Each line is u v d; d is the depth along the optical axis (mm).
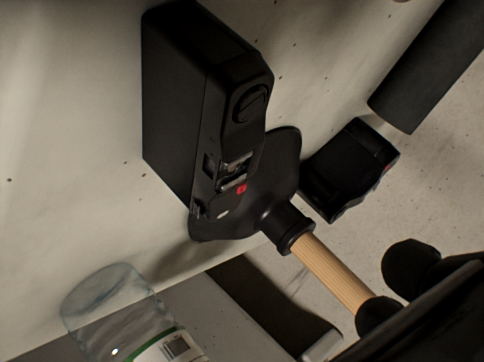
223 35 188
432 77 411
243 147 200
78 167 233
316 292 848
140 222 316
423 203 702
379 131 570
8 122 189
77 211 258
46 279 285
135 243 333
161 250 372
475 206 657
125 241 320
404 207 721
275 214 363
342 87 394
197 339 682
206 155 219
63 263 285
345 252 798
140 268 368
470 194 659
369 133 458
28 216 233
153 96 218
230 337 711
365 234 769
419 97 420
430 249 105
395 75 431
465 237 672
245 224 365
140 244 339
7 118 188
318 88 363
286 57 297
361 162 448
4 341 302
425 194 698
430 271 60
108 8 180
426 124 681
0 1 168
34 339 329
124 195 279
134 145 252
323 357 760
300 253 357
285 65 303
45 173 220
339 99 408
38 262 266
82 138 220
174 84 197
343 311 819
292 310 889
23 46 171
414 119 432
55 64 181
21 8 164
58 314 327
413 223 716
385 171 462
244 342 715
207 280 793
